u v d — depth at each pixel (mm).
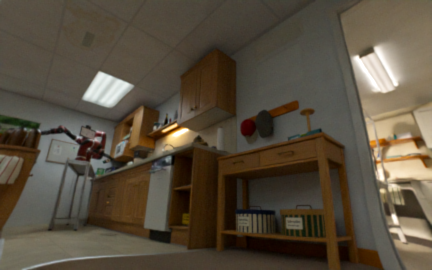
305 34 2146
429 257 2231
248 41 2725
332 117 1746
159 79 3558
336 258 1145
